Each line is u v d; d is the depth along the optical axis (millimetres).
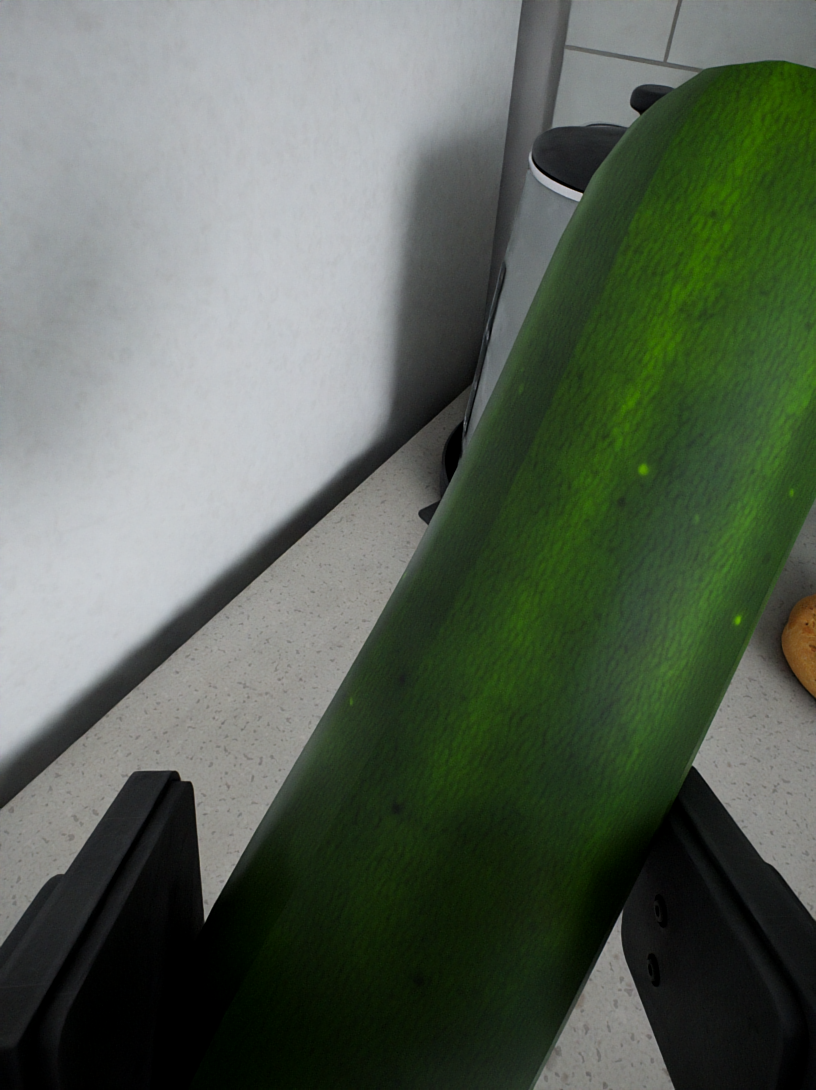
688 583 70
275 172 330
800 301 65
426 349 543
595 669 70
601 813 71
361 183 389
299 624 389
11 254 240
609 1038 259
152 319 303
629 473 69
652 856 87
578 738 70
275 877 77
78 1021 58
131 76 251
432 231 477
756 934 65
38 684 334
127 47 245
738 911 68
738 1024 65
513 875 70
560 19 472
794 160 64
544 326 76
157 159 274
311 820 77
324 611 396
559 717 70
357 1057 68
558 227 316
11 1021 54
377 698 78
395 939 69
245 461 403
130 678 394
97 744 331
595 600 70
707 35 429
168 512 364
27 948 61
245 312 352
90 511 318
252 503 426
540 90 505
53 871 290
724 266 65
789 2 400
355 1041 68
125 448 320
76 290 267
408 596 82
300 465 455
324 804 77
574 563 70
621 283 69
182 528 379
